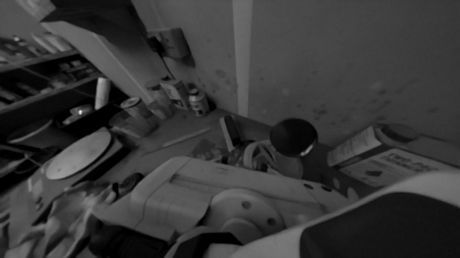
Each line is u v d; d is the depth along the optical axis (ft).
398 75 0.601
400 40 0.523
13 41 3.690
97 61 3.979
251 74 1.070
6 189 4.070
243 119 1.584
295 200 0.290
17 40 3.531
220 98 1.623
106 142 1.300
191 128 1.564
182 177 0.333
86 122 4.623
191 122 1.650
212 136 1.428
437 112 0.622
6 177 4.324
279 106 1.166
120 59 2.631
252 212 0.222
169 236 0.206
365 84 0.695
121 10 1.298
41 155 4.223
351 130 0.948
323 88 0.833
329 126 1.029
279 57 0.840
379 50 0.575
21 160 4.043
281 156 0.963
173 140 1.434
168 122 1.702
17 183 4.194
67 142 4.735
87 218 0.865
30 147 4.469
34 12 3.723
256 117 1.498
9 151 3.992
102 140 1.330
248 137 1.360
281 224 0.213
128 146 1.453
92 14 1.610
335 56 0.677
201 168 0.383
